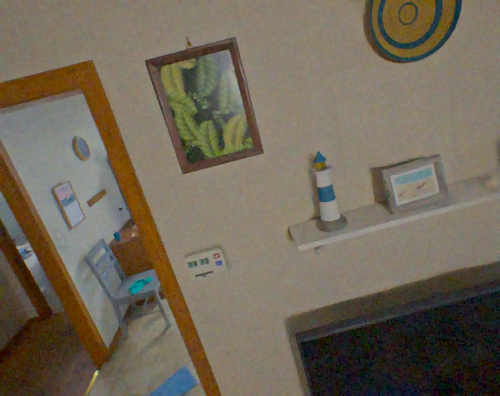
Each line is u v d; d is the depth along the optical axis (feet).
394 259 3.641
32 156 8.146
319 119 3.079
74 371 9.005
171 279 3.414
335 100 3.038
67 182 9.252
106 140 2.935
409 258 3.655
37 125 8.695
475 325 3.245
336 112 3.073
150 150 3.026
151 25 2.707
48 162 8.744
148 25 2.705
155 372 8.217
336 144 3.170
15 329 11.267
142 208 3.149
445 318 3.183
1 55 2.677
